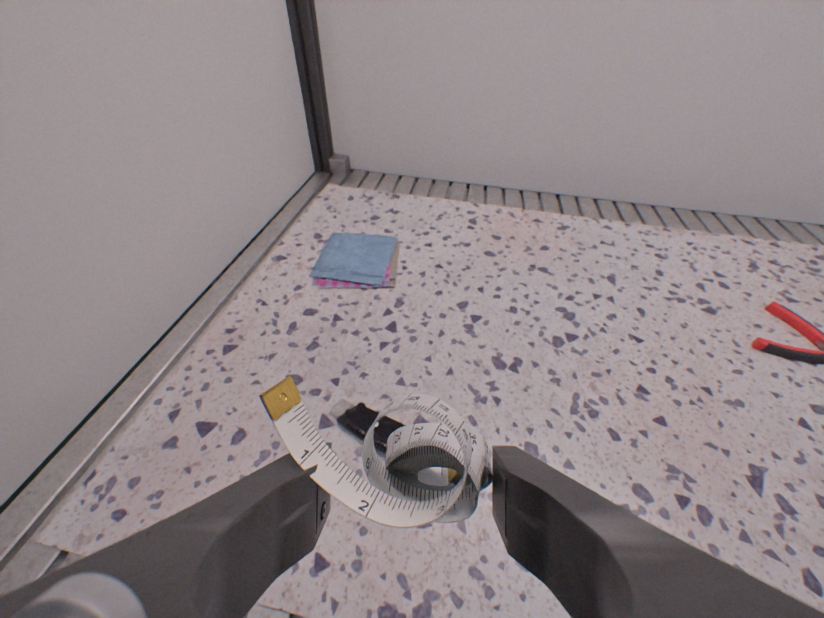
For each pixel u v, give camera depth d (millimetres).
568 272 564
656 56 572
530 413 381
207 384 393
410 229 641
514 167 746
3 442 297
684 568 63
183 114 420
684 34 547
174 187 424
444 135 727
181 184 434
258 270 540
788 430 378
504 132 700
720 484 335
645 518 311
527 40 589
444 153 754
